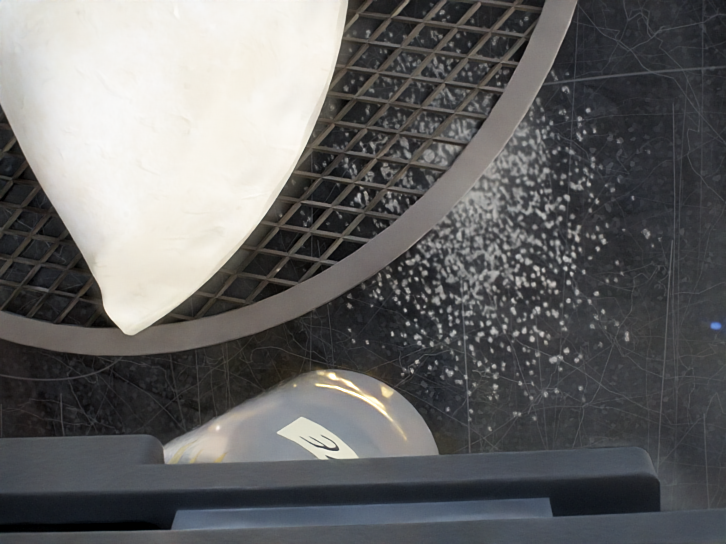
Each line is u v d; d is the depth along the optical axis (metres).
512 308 0.453
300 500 0.161
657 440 0.447
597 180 0.444
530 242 0.450
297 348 0.471
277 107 0.452
